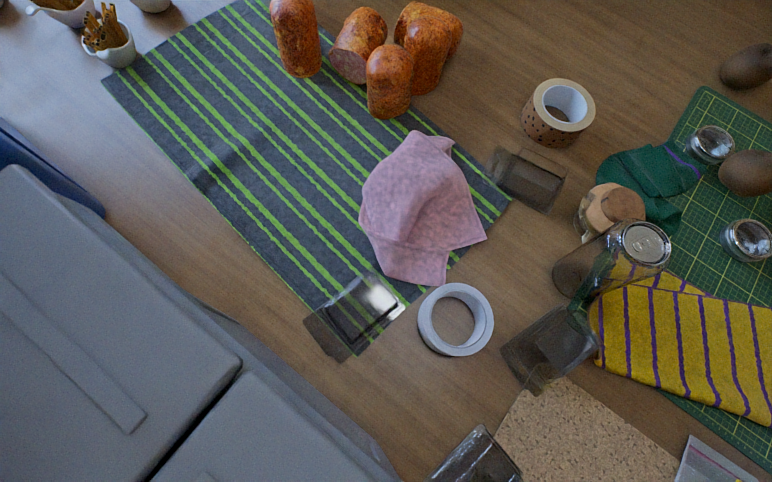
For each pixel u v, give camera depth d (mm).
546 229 572
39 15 635
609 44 705
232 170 561
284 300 510
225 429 172
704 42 724
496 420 480
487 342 511
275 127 592
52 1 575
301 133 592
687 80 690
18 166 209
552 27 709
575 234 573
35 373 174
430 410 478
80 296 187
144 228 529
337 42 579
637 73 687
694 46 719
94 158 558
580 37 706
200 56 626
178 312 189
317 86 623
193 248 525
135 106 587
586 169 612
